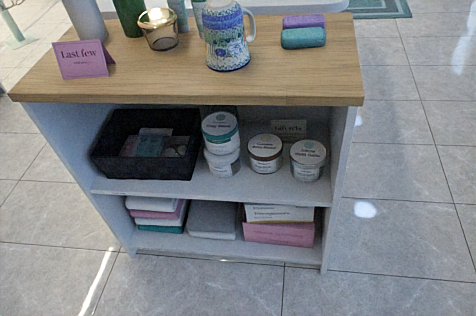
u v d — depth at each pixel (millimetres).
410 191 1338
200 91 653
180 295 1151
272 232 1096
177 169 920
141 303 1146
